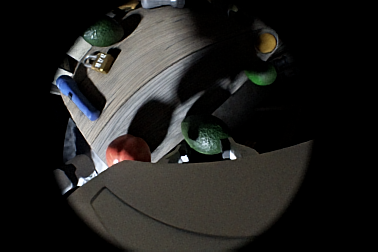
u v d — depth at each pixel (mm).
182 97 165
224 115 1150
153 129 164
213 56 162
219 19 145
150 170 52
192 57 156
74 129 244
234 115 1183
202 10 133
